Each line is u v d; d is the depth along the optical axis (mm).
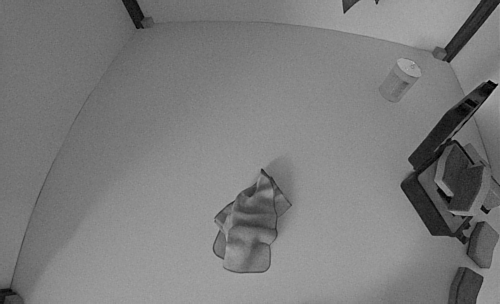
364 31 634
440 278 316
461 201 287
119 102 556
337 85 542
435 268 327
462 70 529
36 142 418
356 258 355
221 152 467
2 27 266
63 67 462
